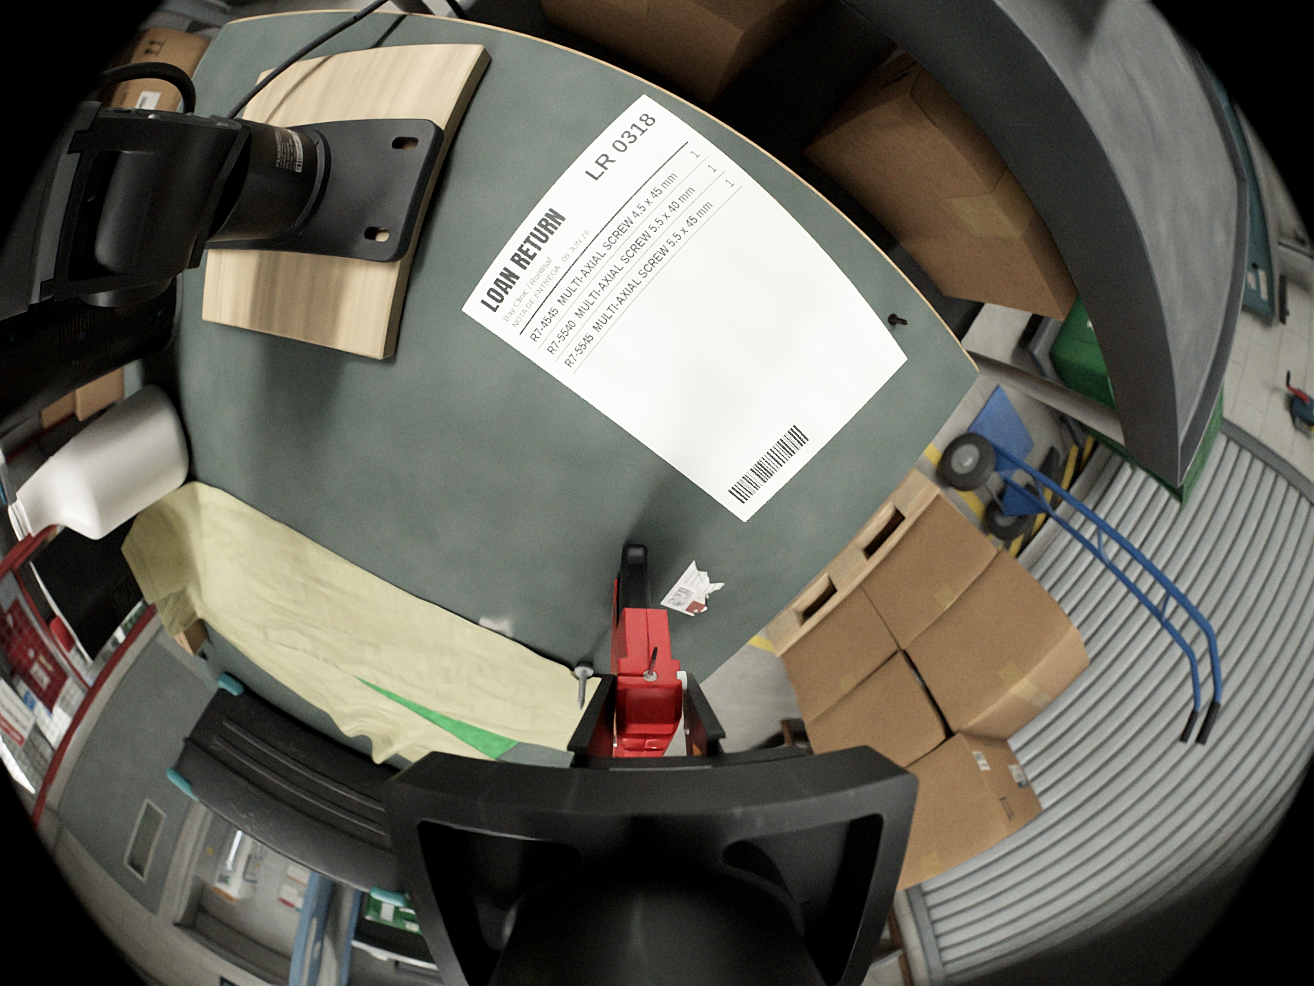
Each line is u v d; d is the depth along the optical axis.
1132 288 0.083
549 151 0.145
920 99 0.147
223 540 0.238
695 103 0.287
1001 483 1.222
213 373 0.169
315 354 0.181
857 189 0.317
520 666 0.317
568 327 0.192
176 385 0.163
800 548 0.273
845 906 0.053
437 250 0.165
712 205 0.164
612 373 0.206
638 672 0.135
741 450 0.233
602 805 0.055
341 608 0.280
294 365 0.182
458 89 0.109
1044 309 0.239
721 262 0.180
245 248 0.117
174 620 0.236
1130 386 0.134
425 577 0.268
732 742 1.956
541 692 0.336
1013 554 1.430
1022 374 0.300
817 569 0.285
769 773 0.065
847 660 1.088
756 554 0.273
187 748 0.218
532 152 0.145
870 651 1.033
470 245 0.166
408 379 0.198
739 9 0.137
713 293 0.188
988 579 0.793
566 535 0.256
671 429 0.224
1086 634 0.971
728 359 0.206
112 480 0.102
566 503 0.245
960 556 0.895
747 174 0.156
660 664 0.139
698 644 0.316
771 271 0.182
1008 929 0.492
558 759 0.418
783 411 0.222
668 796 0.058
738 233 0.172
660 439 0.227
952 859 0.475
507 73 0.117
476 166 0.144
